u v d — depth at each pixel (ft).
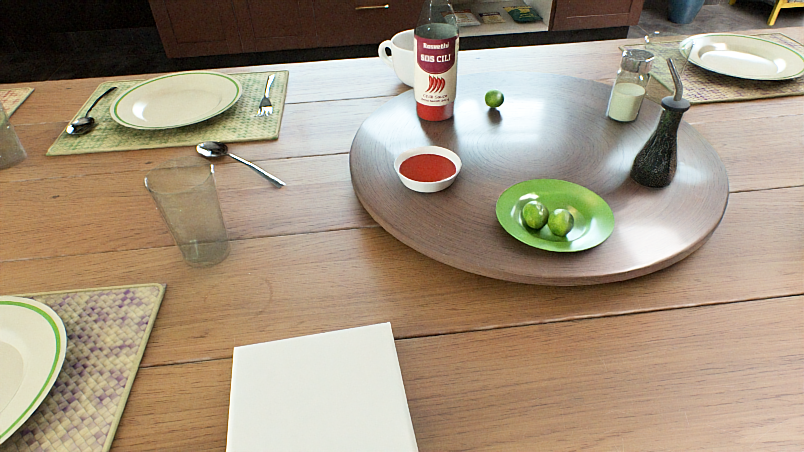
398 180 2.190
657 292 1.859
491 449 1.440
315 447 1.367
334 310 1.837
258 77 3.304
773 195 2.264
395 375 1.526
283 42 9.114
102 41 10.413
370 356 1.579
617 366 1.631
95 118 2.946
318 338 1.636
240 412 1.449
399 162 2.194
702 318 1.765
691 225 1.921
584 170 2.208
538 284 1.784
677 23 10.550
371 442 1.373
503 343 1.709
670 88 3.021
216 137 2.748
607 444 1.441
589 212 1.947
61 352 1.641
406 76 3.054
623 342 1.699
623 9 9.456
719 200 2.028
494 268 1.788
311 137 2.746
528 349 1.688
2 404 1.568
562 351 1.679
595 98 2.699
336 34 9.129
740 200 2.244
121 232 2.195
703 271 1.931
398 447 1.361
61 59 10.036
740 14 10.881
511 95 2.750
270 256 2.057
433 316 1.804
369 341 1.622
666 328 1.737
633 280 1.906
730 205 2.220
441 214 2.010
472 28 9.621
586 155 2.295
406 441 1.372
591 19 9.481
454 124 2.534
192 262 2.043
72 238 2.174
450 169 2.168
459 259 1.828
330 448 1.364
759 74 3.129
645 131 2.436
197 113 2.948
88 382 1.624
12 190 2.451
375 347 1.604
